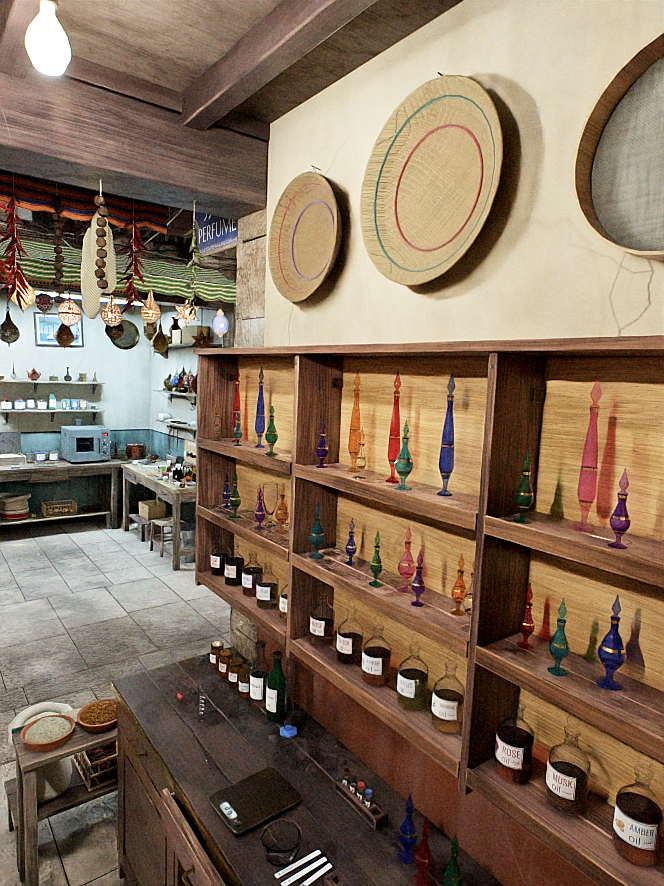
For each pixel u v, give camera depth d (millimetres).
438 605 1417
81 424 7425
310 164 1916
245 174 2084
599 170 1115
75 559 6089
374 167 1566
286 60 1493
